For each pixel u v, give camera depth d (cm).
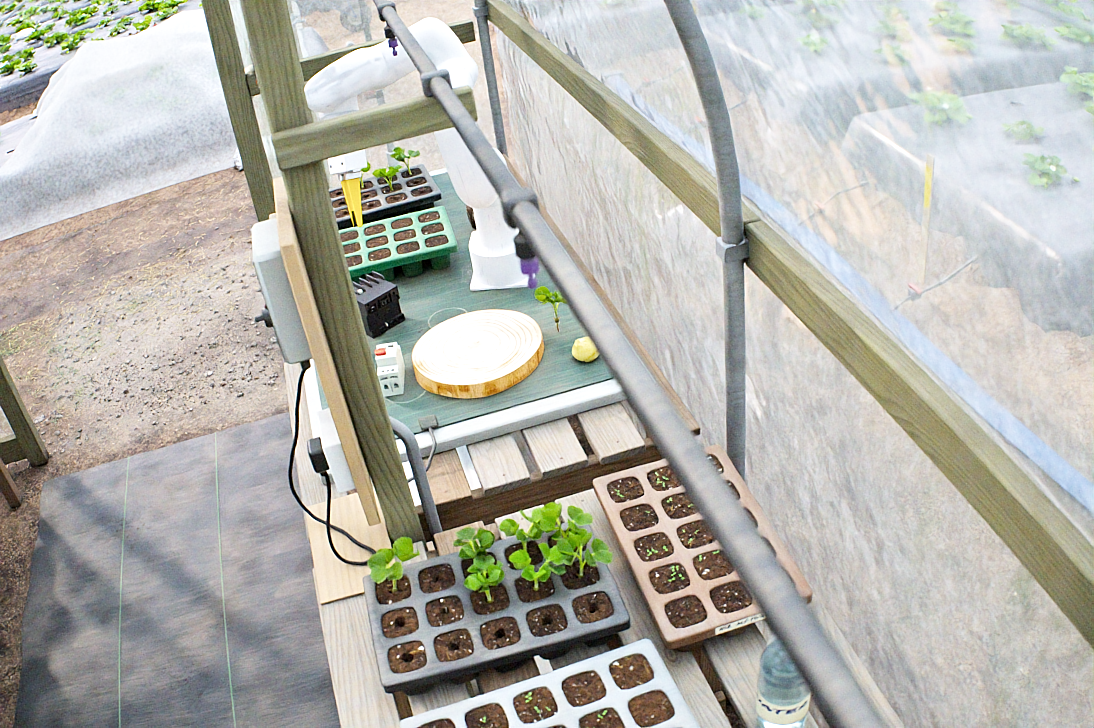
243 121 261.9
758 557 44.3
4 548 265.1
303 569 248.8
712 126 125.0
